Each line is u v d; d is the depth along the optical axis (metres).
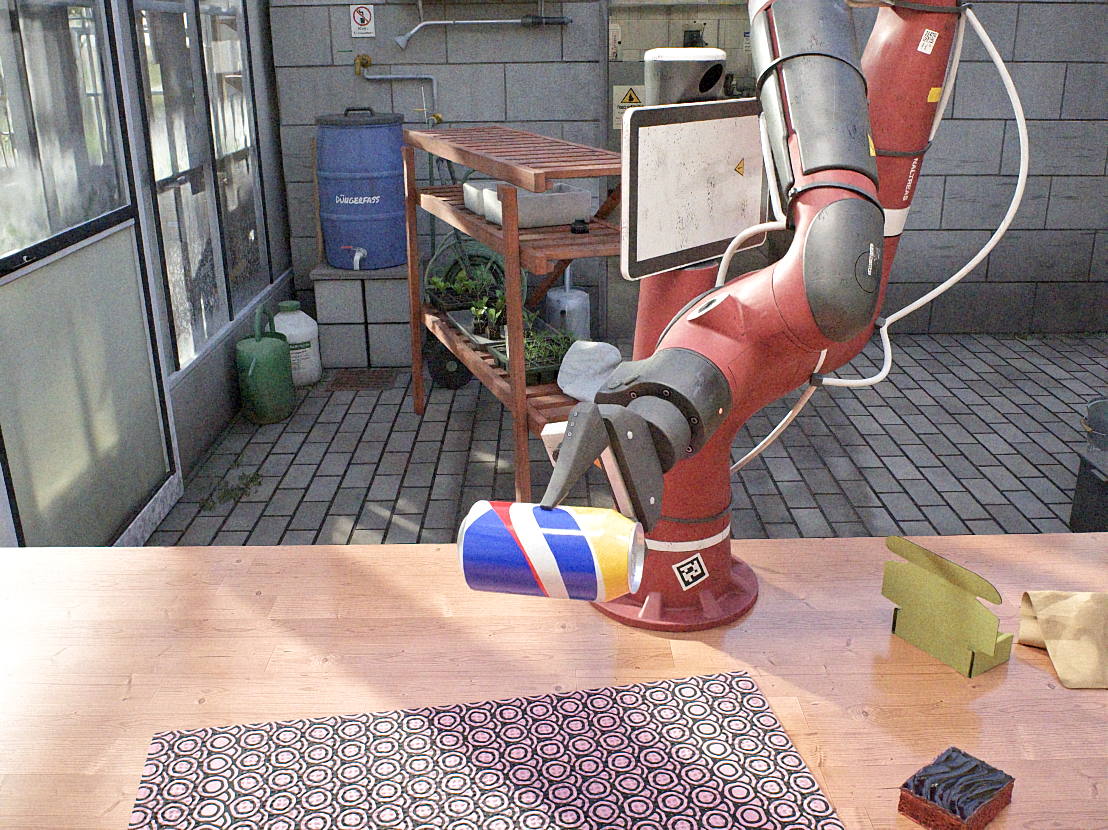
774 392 1.067
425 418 3.905
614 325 5.119
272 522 3.079
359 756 0.943
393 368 4.496
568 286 4.481
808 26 0.881
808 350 0.859
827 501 3.177
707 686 1.041
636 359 1.127
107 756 0.947
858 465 3.435
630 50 9.086
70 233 2.474
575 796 0.891
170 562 1.305
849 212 0.822
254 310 4.271
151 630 1.154
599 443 0.766
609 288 5.867
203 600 1.216
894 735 0.966
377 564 1.297
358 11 4.392
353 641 1.131
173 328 3.375
